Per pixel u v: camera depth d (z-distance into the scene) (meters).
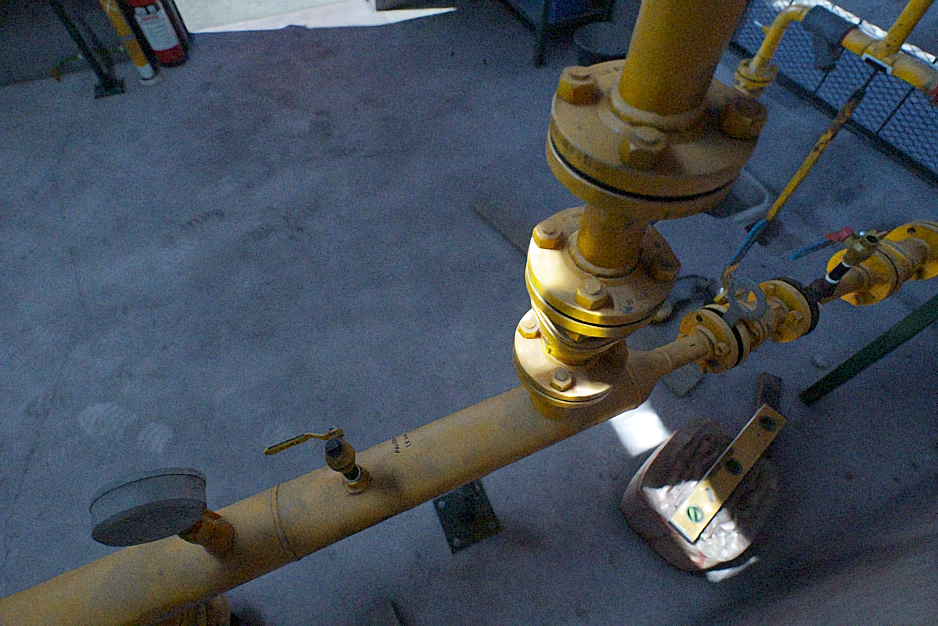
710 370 0.902
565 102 0.364
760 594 1.079
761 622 0.861
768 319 0.889
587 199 0.355
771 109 1.849
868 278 0.959
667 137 0.332
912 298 1.616
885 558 0.851
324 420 1.402
